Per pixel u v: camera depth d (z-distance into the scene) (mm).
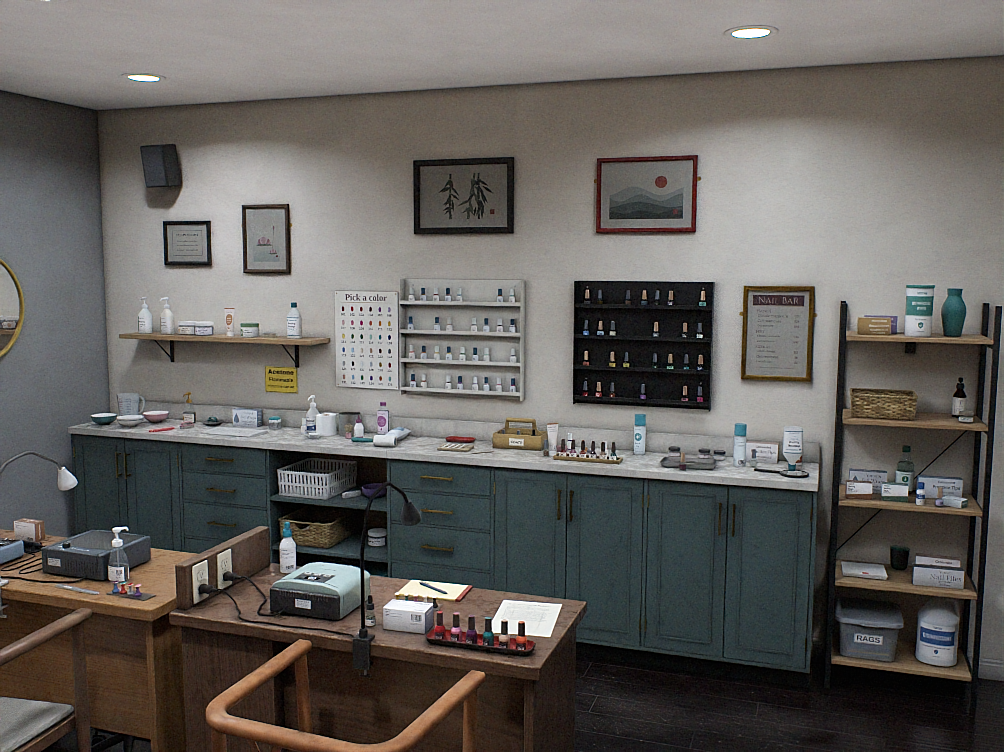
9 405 4754
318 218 4863
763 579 3903
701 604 4000
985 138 3831
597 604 4152
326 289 4892
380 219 4749
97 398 5334
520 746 2497
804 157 4065
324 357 4938
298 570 2826
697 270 4264
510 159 4474
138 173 5197
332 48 3715
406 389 4732
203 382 5203
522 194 4494
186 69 4125
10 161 4698
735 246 4198
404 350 4765
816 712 3733
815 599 4248
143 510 4915
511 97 4460
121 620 2896
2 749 2559
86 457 5001
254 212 4975
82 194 5163
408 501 2767
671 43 3610
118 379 5392
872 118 3960
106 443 4947
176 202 5136
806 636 3875
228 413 5137
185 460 4793
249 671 2695
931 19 3234
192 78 4327
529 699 2417
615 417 4461
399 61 3952
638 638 4107
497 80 4356
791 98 4056
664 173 4258
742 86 4116
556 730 2650
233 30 3430
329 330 4912
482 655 2440
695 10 3138
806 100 4037
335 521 4663
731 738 3526
